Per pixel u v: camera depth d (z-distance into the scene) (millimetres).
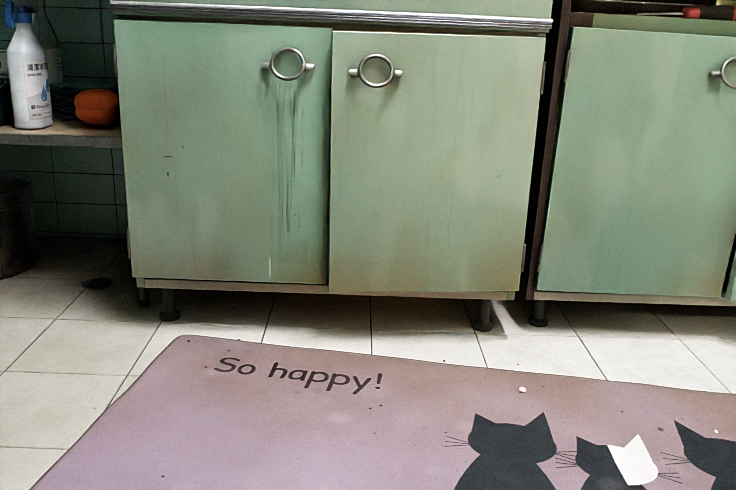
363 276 1227
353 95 1120
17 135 1275
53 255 1650
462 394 1114
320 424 1017
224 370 1156
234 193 1201
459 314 1424
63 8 1594
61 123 1410
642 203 1246
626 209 1249
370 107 1130
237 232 1224
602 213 1251
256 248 1234
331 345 1268
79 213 1758
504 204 1209
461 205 1201
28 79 1295
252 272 1249
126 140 1168
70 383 1101
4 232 1469
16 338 1239
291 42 1119
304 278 1254
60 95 1461
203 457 930
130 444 950
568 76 1170
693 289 1303
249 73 1134
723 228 1264
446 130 1155
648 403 1108
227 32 1112
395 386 1130
